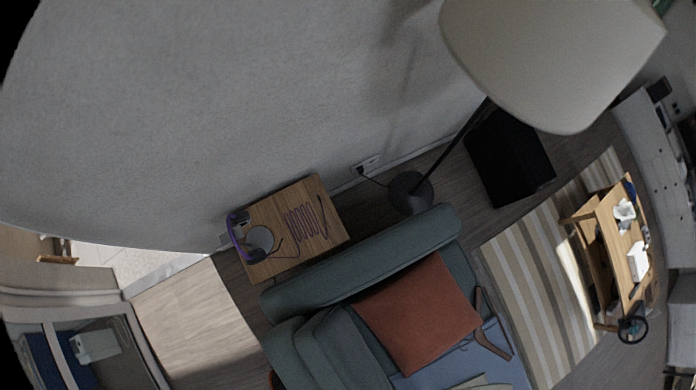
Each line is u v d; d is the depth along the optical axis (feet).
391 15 1.580
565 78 0.890
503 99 1.204
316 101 2.223
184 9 0.829
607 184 5.751
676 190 4.417
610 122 6.256
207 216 3.219
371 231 5.284
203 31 1.020
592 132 6.089
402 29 1.776
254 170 2.814
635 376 4.482
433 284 3.331
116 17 0.592
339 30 1.535
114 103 0.989
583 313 5.008
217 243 4.539
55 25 0.302
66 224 1.355
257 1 1.035
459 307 3.301
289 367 2.403
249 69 1.478
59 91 0.597
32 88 0.393
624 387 4.424
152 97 1.172
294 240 3.418
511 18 0.853
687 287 4.294
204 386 4.394
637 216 4.043
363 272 3.214
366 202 5.393
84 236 1.703
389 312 3.257
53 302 2.230
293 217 3.476
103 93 0.874
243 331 4.761
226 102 1.636
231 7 0.985
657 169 5.090
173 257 4.973
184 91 1.309
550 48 0.820
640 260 3.589
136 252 4.922
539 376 4.677
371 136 3.590
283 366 2.401
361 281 3.205
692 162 3.809
